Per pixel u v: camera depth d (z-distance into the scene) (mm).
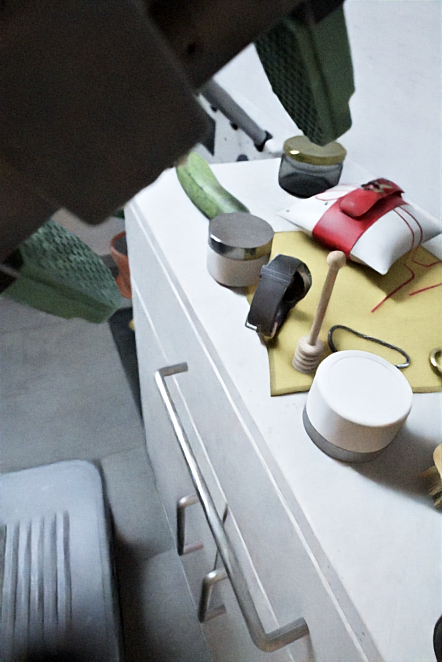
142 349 766
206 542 589
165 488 891
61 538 790
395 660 212
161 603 945
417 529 261
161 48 64
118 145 72
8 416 1261
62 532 798
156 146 76
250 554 396
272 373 341
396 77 604
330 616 260
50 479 871
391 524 262
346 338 379
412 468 291
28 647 670
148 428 944
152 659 872
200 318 386
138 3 58
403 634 220
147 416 914
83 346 1488
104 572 755
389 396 274
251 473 342
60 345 1483
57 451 1191
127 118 69
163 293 503
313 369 343
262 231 407
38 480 867
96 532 803
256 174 623
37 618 697
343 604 240
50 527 803
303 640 313
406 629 222
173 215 518
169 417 419
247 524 384
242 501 383
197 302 402
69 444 1210
